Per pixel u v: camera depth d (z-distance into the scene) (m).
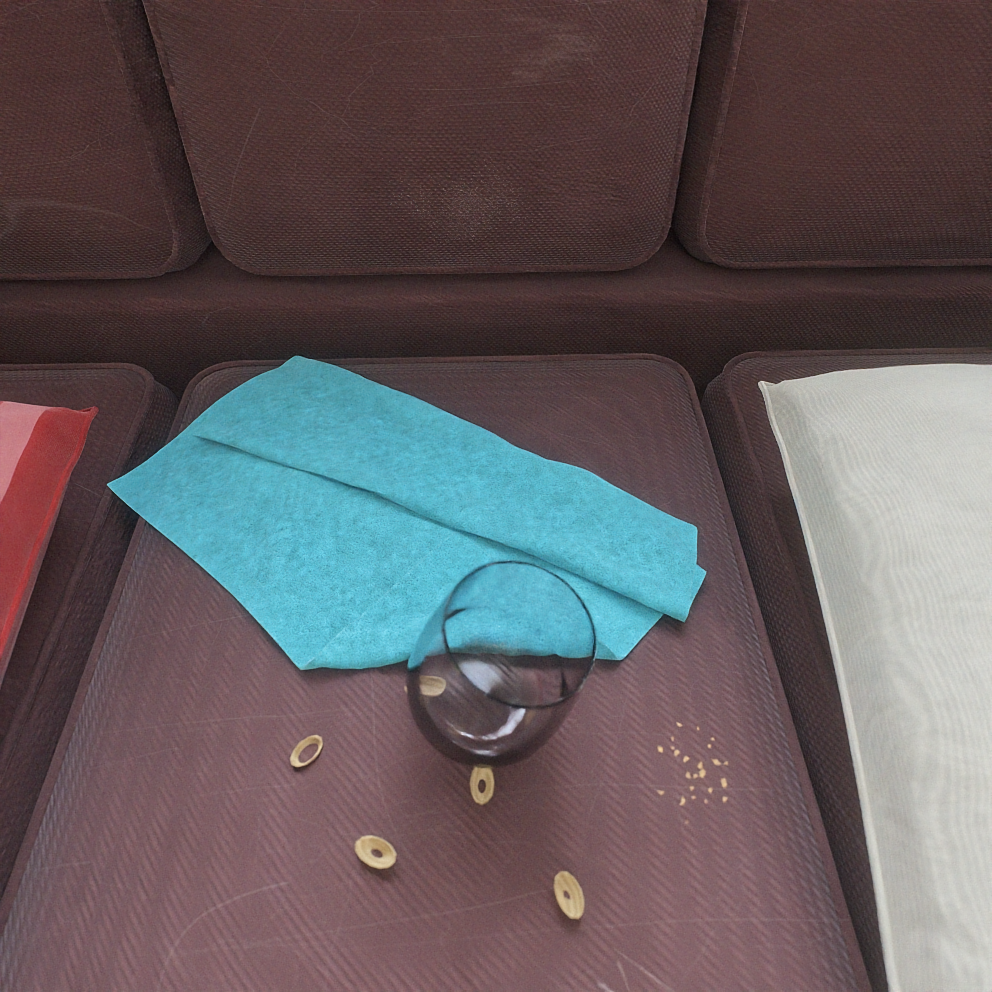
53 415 0.435
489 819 0.345
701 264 0.704
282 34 0.510
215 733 0.379
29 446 0.411
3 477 0.390
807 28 0.530
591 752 0.369
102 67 0.544
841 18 0.520
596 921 0.322
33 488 0.406
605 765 0.366
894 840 0.297
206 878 0.334
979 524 0.328
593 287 0.680
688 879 0.338
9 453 0.400
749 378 0.582
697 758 0.377
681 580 0.435
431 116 0.543
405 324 0.689
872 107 0.555
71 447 0.442
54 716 0.430
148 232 0.629
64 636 0.451
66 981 0.318
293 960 0.312
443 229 0.625
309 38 0.509
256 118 0.554
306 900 0.325
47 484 0.417
